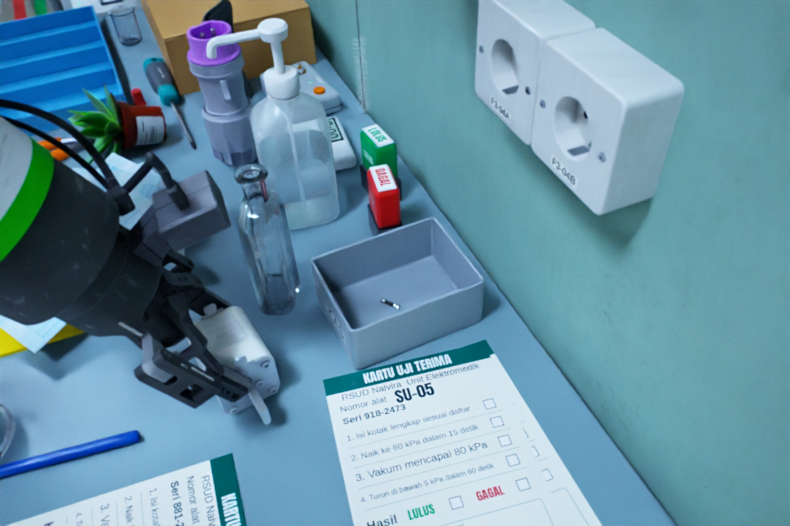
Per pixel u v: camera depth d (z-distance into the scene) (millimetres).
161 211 445
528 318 653
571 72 394
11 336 625
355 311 639
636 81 371
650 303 460
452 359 597
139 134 809
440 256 670
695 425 456
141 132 809
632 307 482
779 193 332
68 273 399
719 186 368
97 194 425
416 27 688
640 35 389
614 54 393
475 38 577
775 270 350
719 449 439
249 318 639
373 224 693
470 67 602
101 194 431
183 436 550
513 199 604
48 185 387
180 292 526
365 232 722
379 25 787
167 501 510
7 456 541
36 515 505
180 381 463
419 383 580
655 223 429
